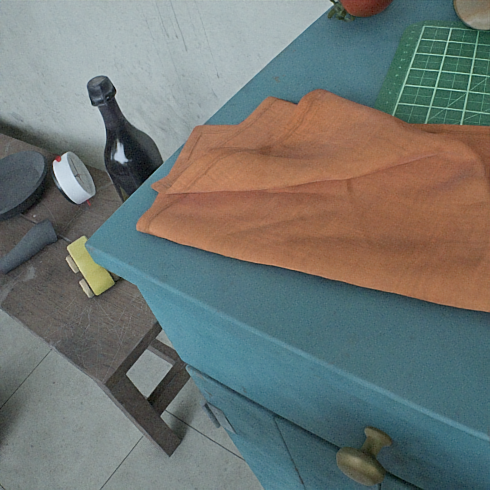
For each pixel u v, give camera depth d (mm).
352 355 276
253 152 371
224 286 325
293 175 354
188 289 329
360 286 299
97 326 867
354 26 497
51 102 1279
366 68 444
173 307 394
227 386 482
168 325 435
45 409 1316
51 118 1345
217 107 915
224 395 492
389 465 369
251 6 706
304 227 333
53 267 983
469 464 289
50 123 1371
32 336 1487
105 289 894
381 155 338
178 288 332
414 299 289
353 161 345
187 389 1272
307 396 362
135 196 399
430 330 274
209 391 515
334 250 309
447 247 294
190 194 379
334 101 390
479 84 394
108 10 890
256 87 459
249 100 448
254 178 359
